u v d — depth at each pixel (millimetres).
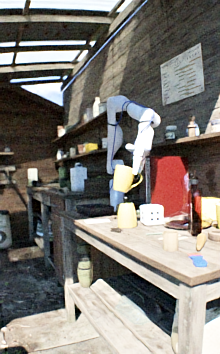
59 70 3988
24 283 2491
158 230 1137
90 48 3039
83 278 1698
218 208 1040
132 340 1101
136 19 2132
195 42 1517
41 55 3258
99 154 2766
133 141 2277
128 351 1020
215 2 1330
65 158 3537
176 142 1448
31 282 2520
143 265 844
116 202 1710
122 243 946
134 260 898
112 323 1256
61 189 2176
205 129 1497
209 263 685
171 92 1759
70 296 1772
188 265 684
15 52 2777
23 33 2603
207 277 622
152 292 1598
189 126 1395
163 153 1885
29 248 3760
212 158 1455
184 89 1635
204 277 618
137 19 2117
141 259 816
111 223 1333
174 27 1685
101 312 1374
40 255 3415
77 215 1623
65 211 1810
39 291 2308
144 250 847
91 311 1387
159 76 1887
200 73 1493
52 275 2706
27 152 4217
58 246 2215
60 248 2151
